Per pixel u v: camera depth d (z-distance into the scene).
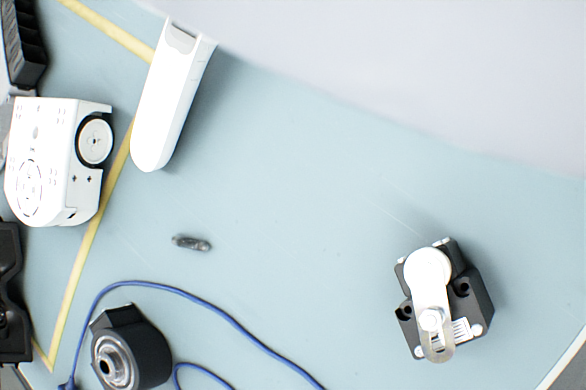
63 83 0.418
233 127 0.326
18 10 0.444
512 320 0.244
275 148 0.311
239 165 0.323
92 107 0.349
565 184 0.234
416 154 0.271
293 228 0.304
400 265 0.239
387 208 0.278
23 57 0.394
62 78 0.419
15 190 0.370
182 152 0.345
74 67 0.410
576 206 0.231
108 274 0.380
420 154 0.270
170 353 0.347
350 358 0.285
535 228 0.241
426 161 0.269
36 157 0.353
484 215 0.254
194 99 0.342
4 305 0.429
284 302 0.306
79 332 0.401
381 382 0.276
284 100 0.309
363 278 0.283
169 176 0.350
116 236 0.375
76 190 0.348
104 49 0.391
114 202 0.377
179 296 0.344
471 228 0.257
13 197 0.371
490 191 0.253
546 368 0.233
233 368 0.323
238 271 0.322
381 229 0.280
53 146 0.341
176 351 0.346
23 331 0.434
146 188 0.360
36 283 0.435
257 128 0.317
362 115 0.286
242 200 0.321
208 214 0.333
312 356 0.297
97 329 0.340
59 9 0.433
